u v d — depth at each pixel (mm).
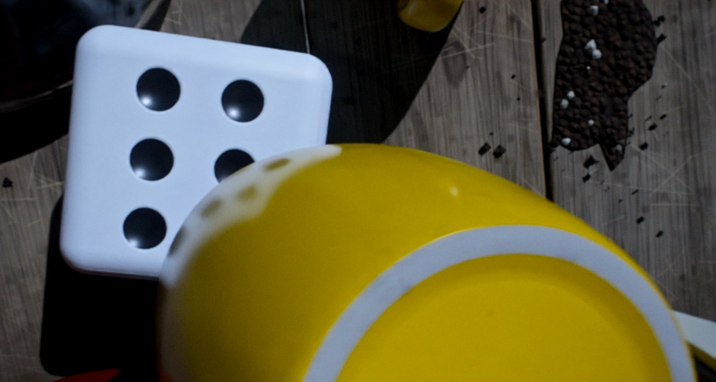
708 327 93
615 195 321
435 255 70
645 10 310
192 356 90
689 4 314
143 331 303
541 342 76
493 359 75
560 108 311
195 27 290
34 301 296
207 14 290
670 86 318
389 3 298
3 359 298
